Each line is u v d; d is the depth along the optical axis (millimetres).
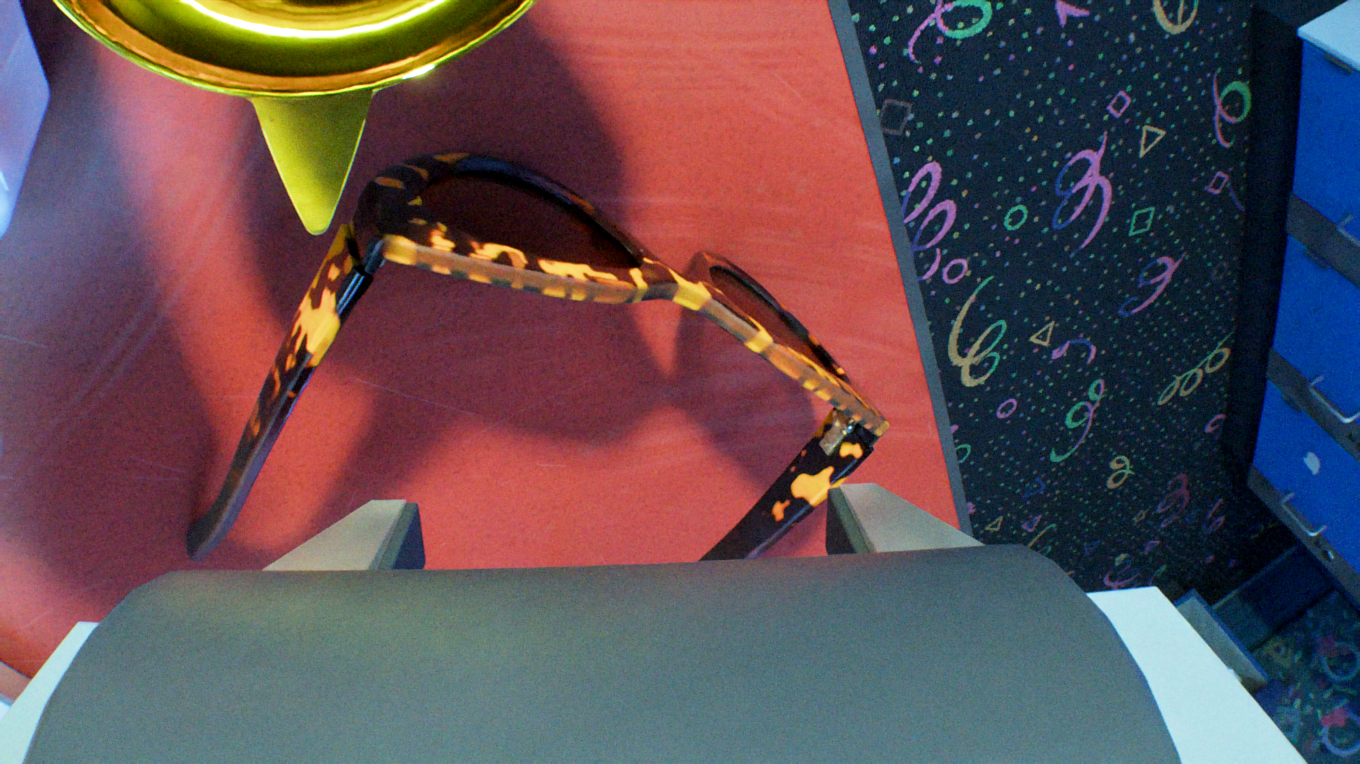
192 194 208
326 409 257
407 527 141
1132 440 1941
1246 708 62
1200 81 1382
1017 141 1318
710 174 258
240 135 204
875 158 275
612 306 273
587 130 237
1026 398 1696
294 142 145
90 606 265
